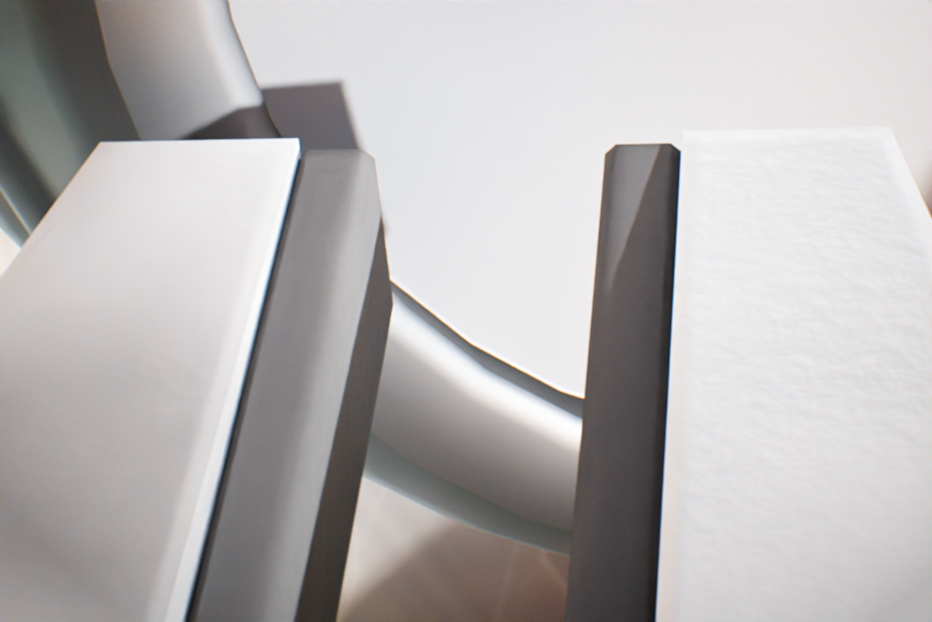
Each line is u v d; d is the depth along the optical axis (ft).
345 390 0.209
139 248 0.214
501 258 0.277
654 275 0.208
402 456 0.275
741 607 0.173
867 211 0.211
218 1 0.250
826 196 0.213
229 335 0.203
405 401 0.272
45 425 0.195
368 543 0.717
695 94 0.278
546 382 0.284
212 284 0.209
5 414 0.196
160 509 0.186
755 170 0.217
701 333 0.199
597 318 0.205
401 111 0.268
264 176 0.222
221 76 0.252
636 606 0.178
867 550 0.176
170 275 0.210
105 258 0.213
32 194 0.282
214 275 0.210
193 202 0.219
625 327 0.203
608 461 0.190
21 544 0.183
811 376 0.193
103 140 0.254
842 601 0.172
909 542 0.177
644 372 0.198
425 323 0.270
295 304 0.208
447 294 0.276
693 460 0.186
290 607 0.185
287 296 0.209
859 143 0.219
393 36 0.264
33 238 0.216
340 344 0.207
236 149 0.226
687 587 0.175
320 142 0.266
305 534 0.191
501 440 0.277
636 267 0.209
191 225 0.216
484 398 0.274
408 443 0.274
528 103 0.272
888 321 0.198
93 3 0.247
